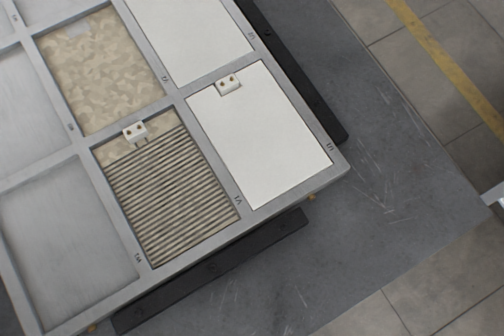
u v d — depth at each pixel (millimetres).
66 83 819
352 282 727
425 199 775
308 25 889
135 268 714
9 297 711
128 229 719
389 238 752
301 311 711
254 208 735
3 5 857
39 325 676
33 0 880
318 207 767
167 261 717
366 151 803
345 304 716
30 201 747
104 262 716
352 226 757
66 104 794
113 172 761
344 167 760
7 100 808
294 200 739
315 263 736
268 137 777
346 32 885
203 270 708
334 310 712
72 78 822
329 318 708
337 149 770
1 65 831
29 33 837
